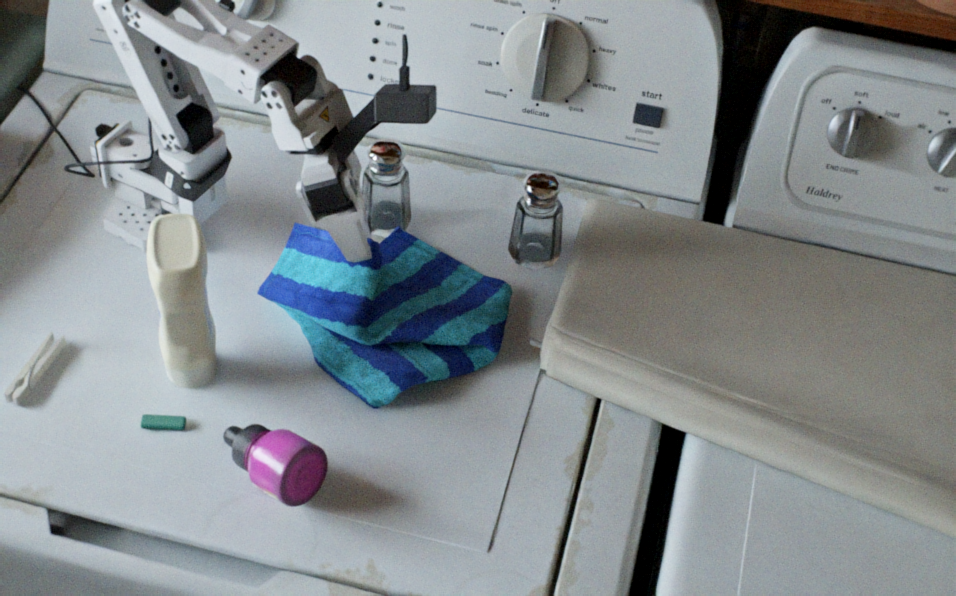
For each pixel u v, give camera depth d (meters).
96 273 1.217
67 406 1.112
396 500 1.066
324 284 1.155
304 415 1.119
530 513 1.066
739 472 1.105
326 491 1.068
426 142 1.357
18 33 1.446
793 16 1.475
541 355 1.150
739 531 1.065
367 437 1.107
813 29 1.261
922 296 1.232
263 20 1.350
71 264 1.223
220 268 1.229
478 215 1.295
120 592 1.042
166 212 1.267
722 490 1.092
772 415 1.111
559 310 1.176
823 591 1.030
